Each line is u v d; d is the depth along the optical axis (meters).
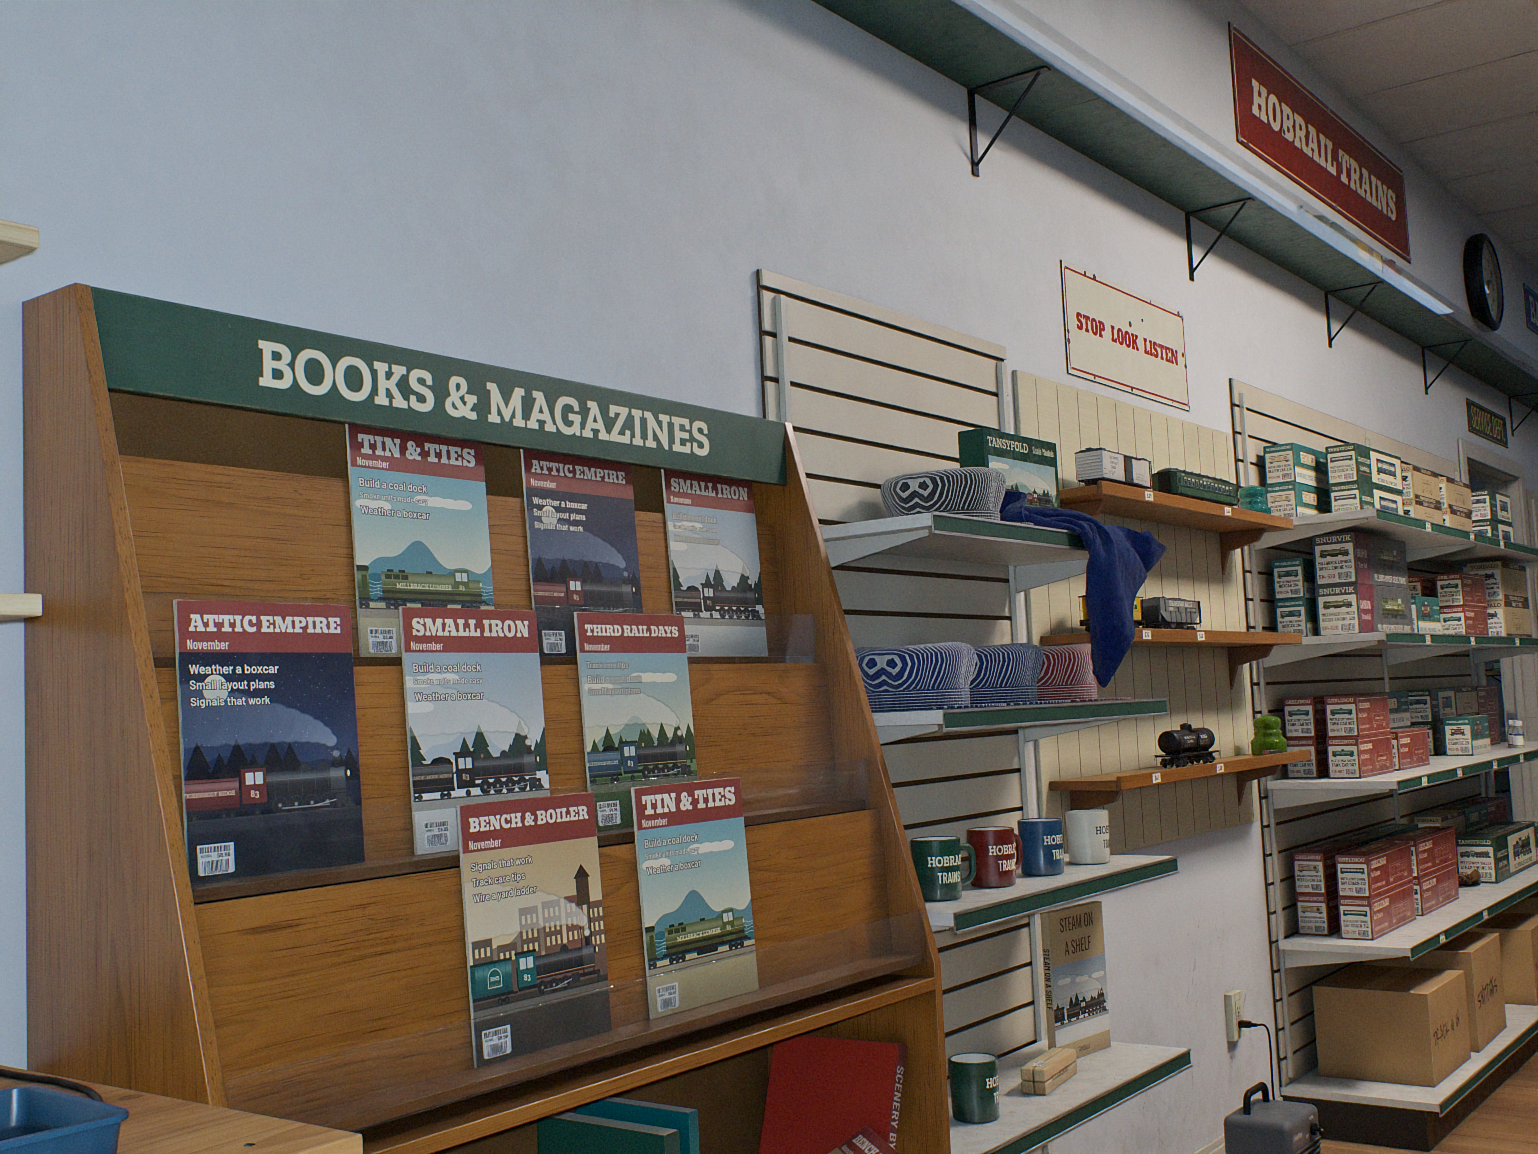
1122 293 3.815
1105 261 3.762
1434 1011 4.161
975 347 3.183
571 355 2.256
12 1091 1.077
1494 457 6.771
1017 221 3.412
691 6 2.553
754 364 2.604
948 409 3.074
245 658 1.598
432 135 2.080
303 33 1.926
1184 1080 3.712
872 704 2.572
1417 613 4.766
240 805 1.569
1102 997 3.034
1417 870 4.538
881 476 2.859
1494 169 6.372
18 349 1.604
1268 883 4.237
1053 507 3.090
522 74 2.226
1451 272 6.521
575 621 1.991
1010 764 3.148
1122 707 2.885
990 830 2.645
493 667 1.865
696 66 2.550
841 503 2.748
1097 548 2.773
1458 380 6.454
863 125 2.942
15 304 1.605
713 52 2.589
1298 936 4.272
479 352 2.113
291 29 1.912
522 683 1.899
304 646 1.657
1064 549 2.899
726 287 2.562
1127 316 3.826
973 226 3.251
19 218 1.617
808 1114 2.312
